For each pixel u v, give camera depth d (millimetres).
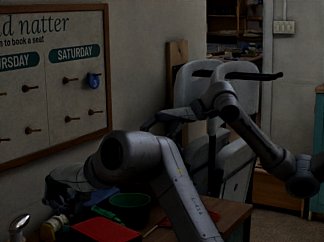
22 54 1298
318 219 3307
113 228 1259
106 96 1629
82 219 1421
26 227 1402
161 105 1978
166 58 1967
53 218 1378
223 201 1614
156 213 1530
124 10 1699
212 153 1781
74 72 1485
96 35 1554
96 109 1595
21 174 1367
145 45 1834
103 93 1617
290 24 3501
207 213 798
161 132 2000
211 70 1999
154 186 826
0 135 1263
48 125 1413
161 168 817
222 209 1550
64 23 1423
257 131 1359
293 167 1406
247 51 6694
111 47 1659
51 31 1381
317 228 3171
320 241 2990
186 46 2060
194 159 1909
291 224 3246
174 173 809
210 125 1750
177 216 788
